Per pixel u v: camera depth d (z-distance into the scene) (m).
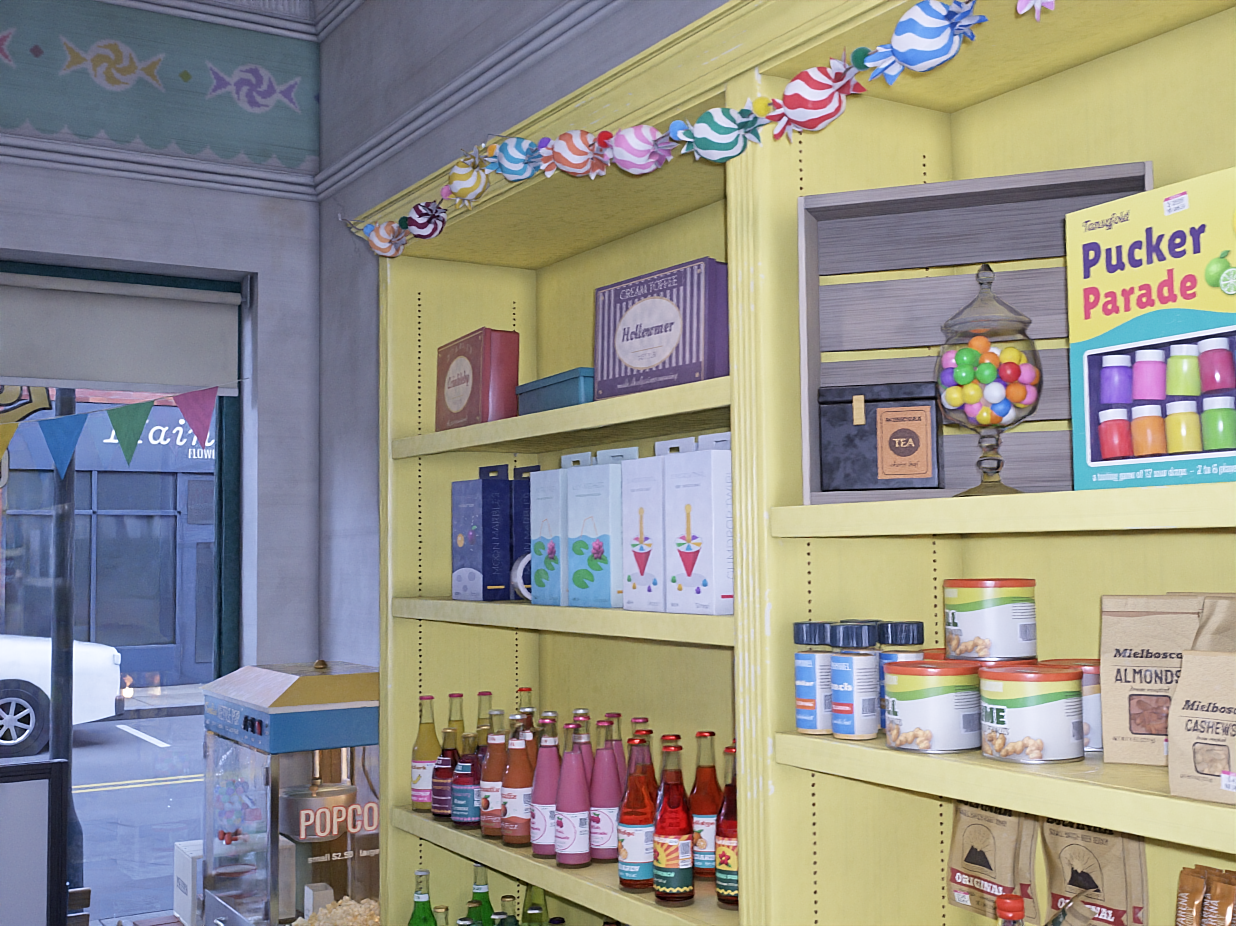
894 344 1.820
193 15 4.323
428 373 2.988
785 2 1.756
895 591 1.932
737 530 1.872
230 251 4.354
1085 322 1.422
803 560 1.850
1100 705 1.601
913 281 1.816
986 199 1.756
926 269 2.005
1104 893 1.708
